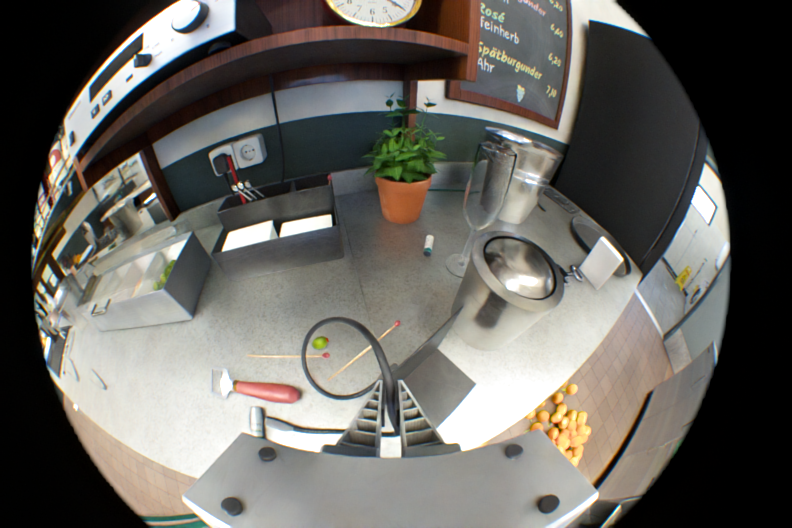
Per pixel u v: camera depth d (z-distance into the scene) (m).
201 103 0.253
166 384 0.173
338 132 0.438
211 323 0.266
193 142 0.312
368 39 0.148
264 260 0.319
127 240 0.343
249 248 0.293
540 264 0.179
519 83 0.386
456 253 0.384
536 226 0.465
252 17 0.097
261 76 0.274
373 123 0.444
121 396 0.110
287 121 0.380
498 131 0.440
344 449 0.061
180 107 0.204
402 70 0.347
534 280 0.168
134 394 0.131
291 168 0.467
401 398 0.105
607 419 0.544
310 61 0.234
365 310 0.298
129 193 0.271
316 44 0.147
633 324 0.987
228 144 0.340
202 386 0.191
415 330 0.276
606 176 0.436
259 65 0.176
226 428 0.160
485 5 0.196
